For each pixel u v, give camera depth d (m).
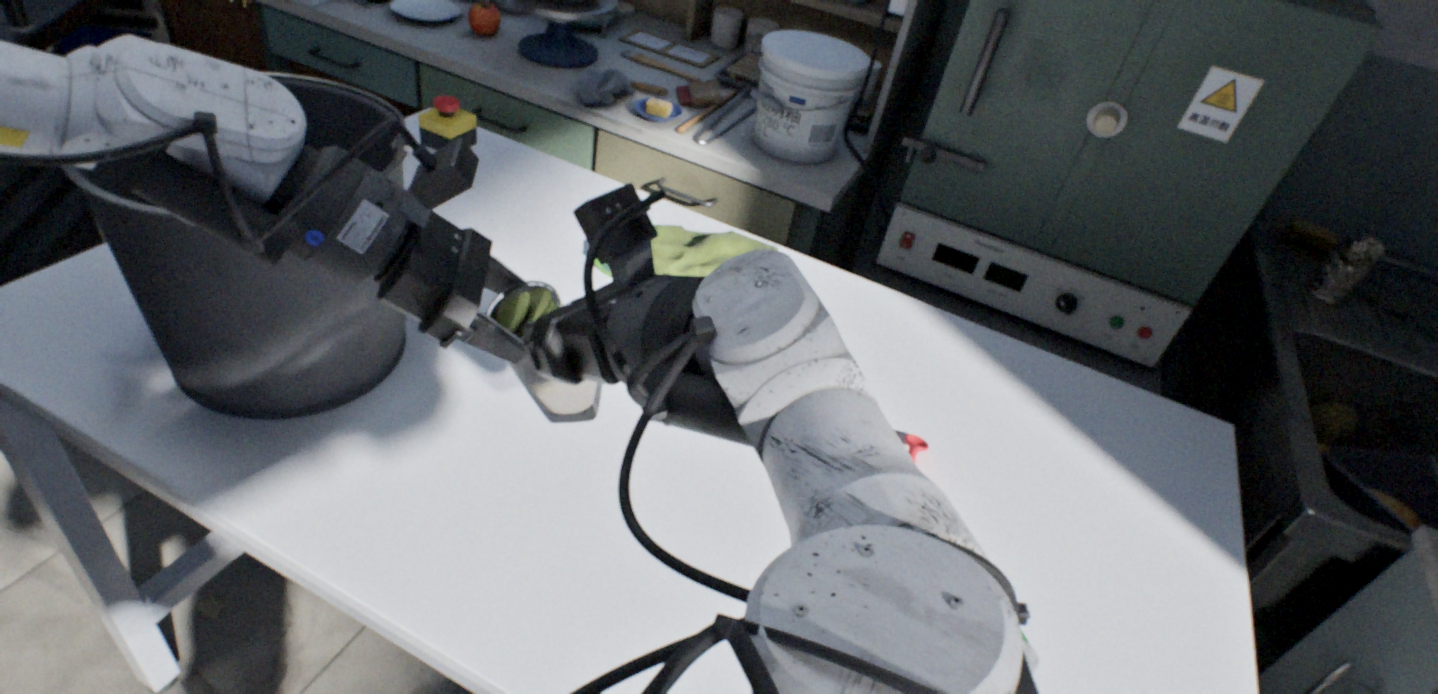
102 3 1.780
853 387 0.383
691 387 0.461
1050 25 1.265
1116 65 1.255
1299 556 1.064
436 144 1.336
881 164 2.049
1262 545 1.173
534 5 1.643
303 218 0.565
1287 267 1.571
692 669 0.703
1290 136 1.206
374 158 0.899
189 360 0.787
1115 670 0.771
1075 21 1.247
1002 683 0.204
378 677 1.455
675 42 1.972
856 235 2.188
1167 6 1.186
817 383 0.380
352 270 0.598
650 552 0.350
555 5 1.664
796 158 1.557
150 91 0.485
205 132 0.494
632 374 0.421
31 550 1.536
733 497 0.862
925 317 1.192
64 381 0.838
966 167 1.442
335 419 0.857
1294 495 1.056
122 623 1.228
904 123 2.019
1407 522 1.148
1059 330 1.536
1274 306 1.424
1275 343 1.322
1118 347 1.503
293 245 0.581
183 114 0.494
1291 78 1.168
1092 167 1.350
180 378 0.826
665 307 0.501
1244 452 1.267
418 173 0.590
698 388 0.457
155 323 0.769
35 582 1.490
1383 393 1.378
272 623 1.502
